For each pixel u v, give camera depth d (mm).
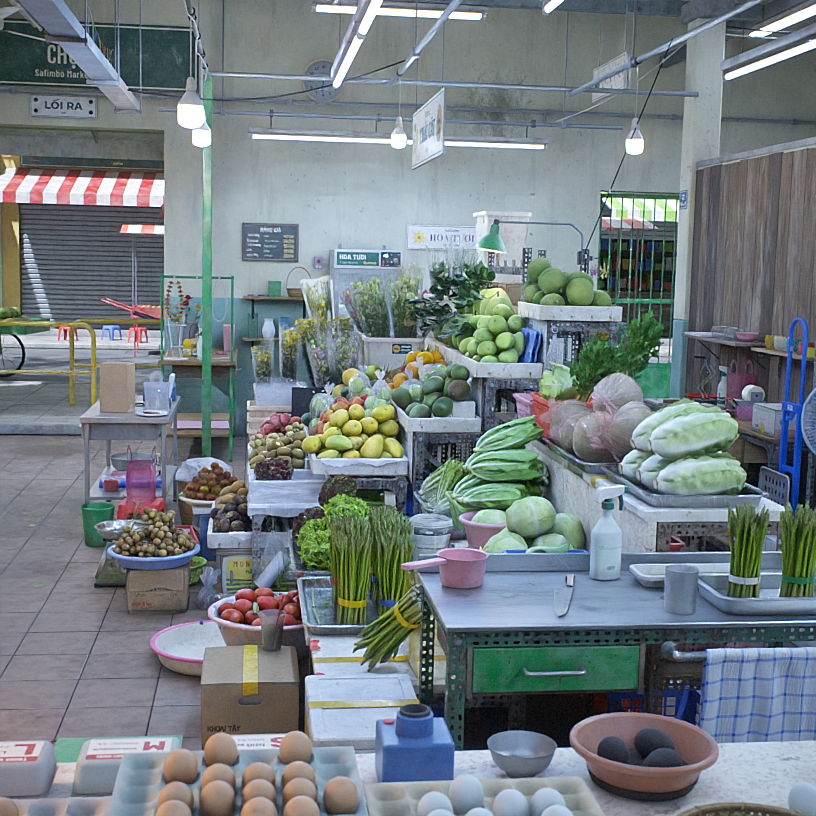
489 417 5481
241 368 10878
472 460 4600
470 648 2836
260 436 6480
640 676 2899
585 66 10948
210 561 6454
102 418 6825
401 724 1841
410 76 10758
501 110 10853
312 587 4346
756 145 11241
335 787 1447
